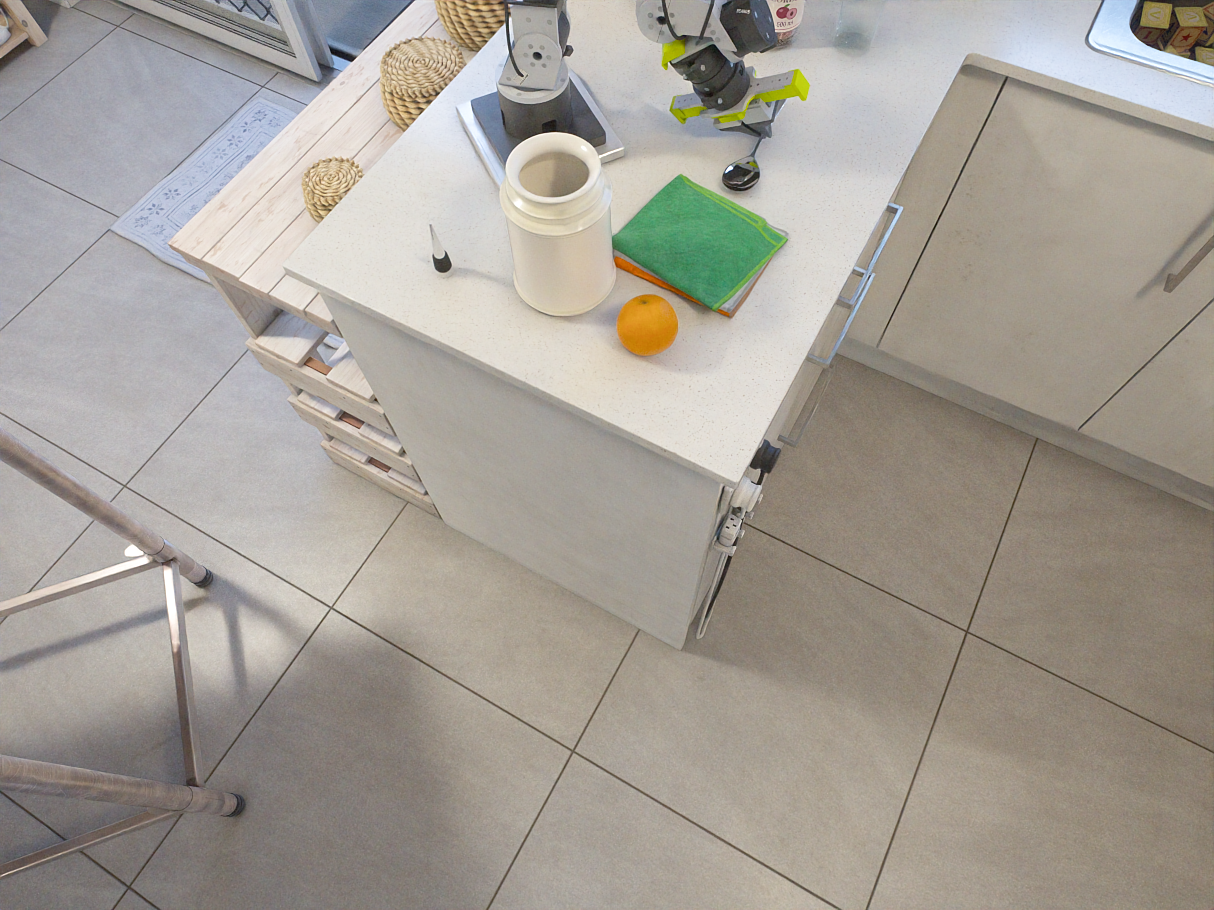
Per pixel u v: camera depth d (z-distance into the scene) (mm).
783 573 1745
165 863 1511
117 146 2364
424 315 980
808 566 1751
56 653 1693
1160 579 1725
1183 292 1342
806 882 1479
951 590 1722
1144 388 1544
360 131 1315
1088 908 1454
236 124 2383
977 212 1414
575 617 1709
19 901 1488
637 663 1663
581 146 852
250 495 1850
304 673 1665
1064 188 1298
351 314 1080
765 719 1609
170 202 2253
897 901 1463
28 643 1704
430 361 1075
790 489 1834
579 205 835
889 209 1159
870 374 1969
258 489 1856
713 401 919
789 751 1581
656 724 1608
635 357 947
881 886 1474
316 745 1601
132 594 1748
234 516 1827
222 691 1652
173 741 1610
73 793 1081
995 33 1194
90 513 1376
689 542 1138
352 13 2620
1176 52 1363
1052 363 1608
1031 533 1777
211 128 2392
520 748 1592
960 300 1595
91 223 2231
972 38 1190
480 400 1098
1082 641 1669
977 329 1634
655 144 1103
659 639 1683
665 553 1227
